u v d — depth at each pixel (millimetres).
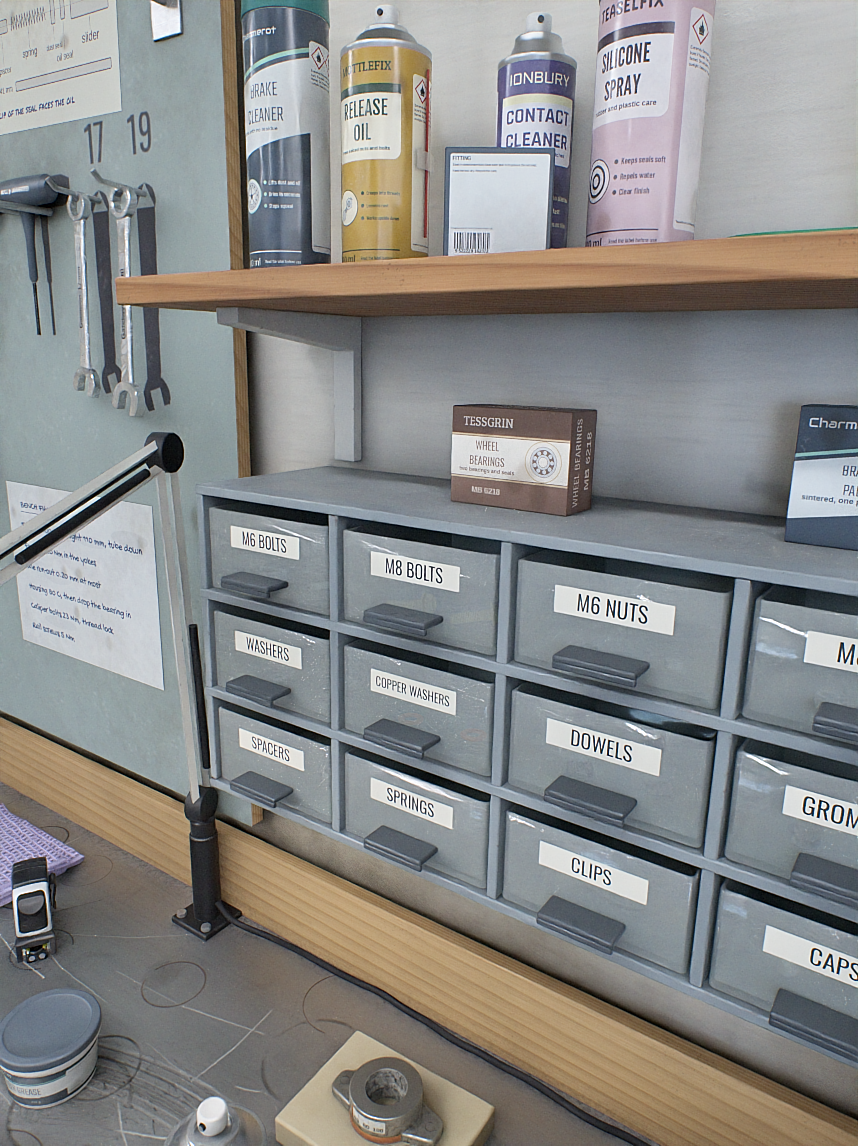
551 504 558
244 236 806
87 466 968
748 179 543
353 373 745
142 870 1055
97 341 912
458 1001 797
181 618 923
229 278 555
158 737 994
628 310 584
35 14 863
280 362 811
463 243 495
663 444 610
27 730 1216
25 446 1036
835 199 517
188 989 858
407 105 567
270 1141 693
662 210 475
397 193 578
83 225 846
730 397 577
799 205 529
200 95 755
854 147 506
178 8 745
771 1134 633
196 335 820
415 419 733
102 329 902
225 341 798
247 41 609
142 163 816
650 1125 697
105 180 783
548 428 549
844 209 516
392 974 844
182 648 855
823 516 473
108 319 893
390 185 576
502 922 789
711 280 381
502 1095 740
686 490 607
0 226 974
